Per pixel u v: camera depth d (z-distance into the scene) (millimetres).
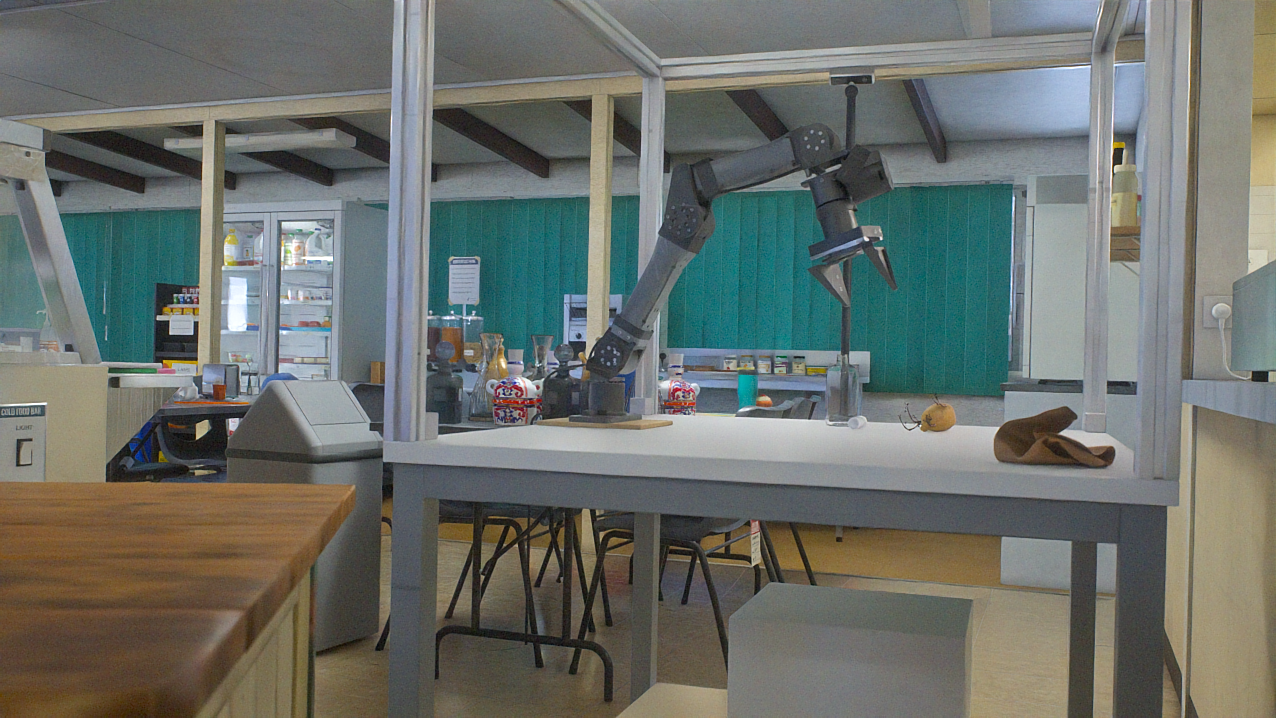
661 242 1932
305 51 5278
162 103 6457
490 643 3749
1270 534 1916
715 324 7070
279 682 998
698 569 5199
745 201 6996
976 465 1333
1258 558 2027
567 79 5600
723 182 1896
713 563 5349
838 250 1823
